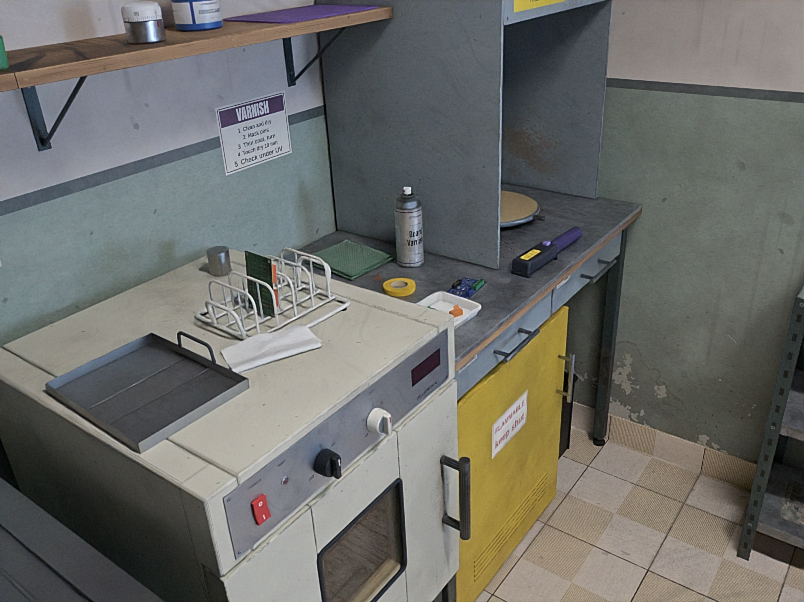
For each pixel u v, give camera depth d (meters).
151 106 1.421
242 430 0.997
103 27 1.304
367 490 1.168
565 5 1.639
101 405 1.064
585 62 1.941
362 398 1.094
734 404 2.117
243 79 1.589
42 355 1.205
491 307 1.519
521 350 1.680
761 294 1.943
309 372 1.122
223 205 1.629
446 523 1.414
